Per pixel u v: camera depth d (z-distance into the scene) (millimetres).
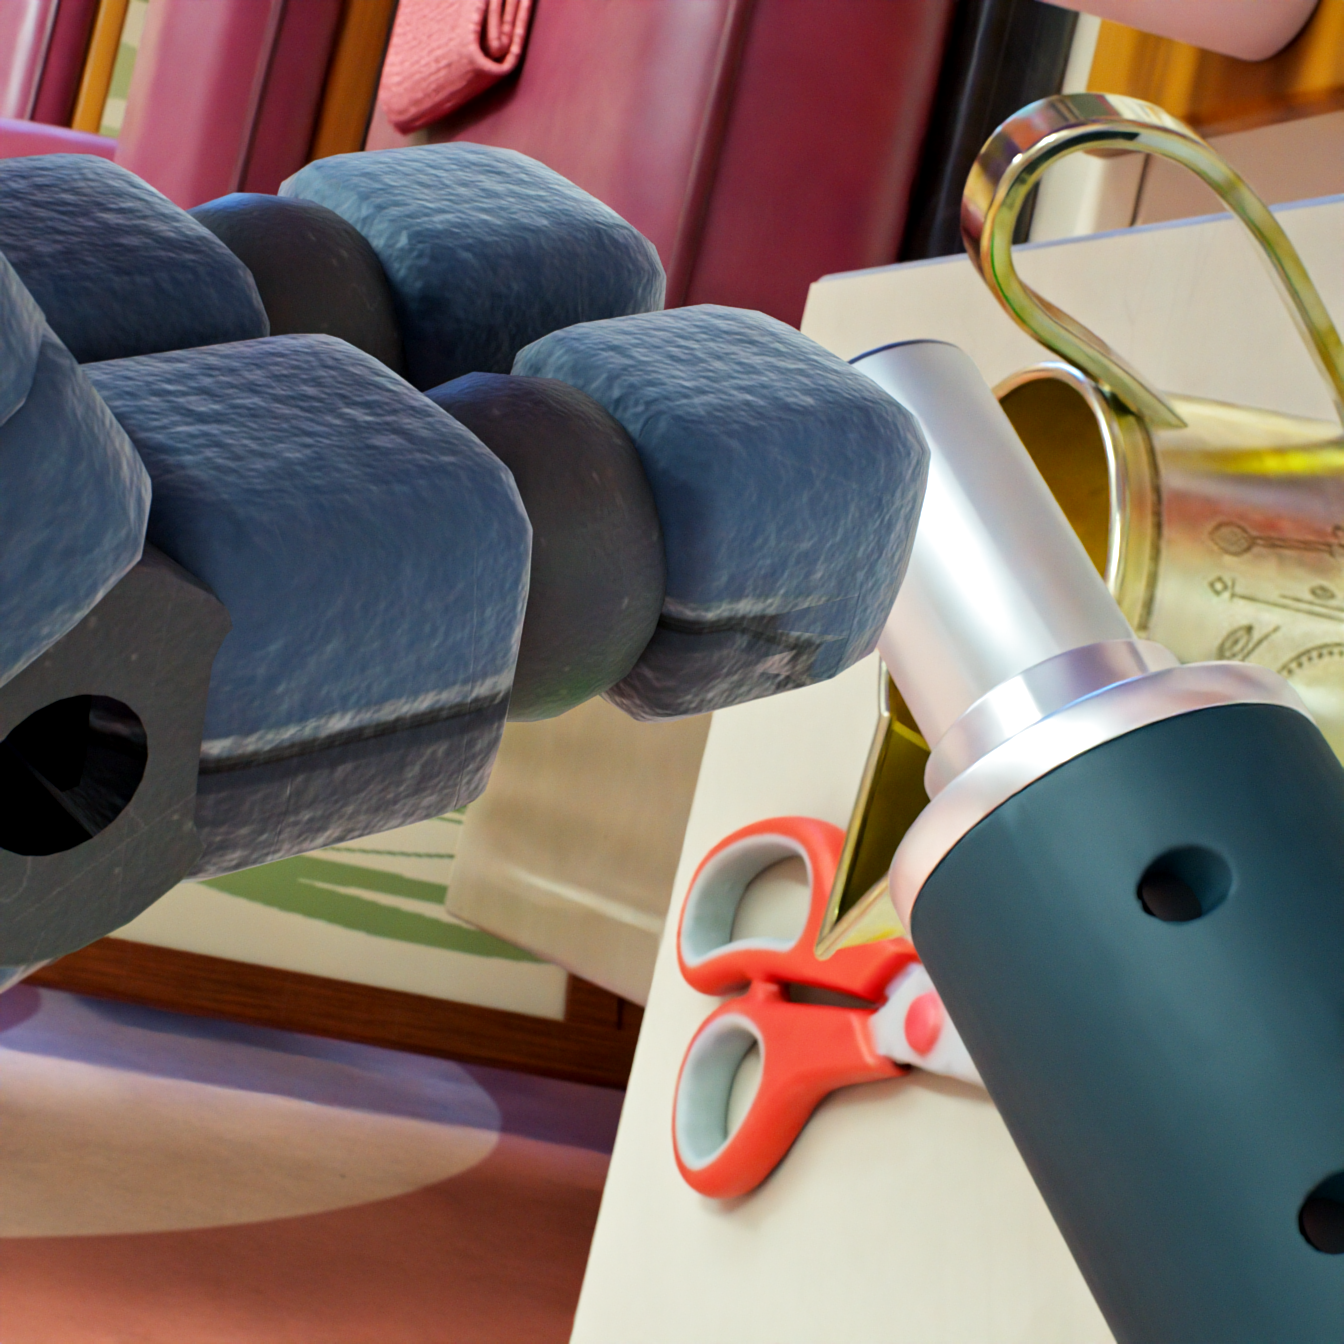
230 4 970
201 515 110
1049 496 268
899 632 263
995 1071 243
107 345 125
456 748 120
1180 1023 229
